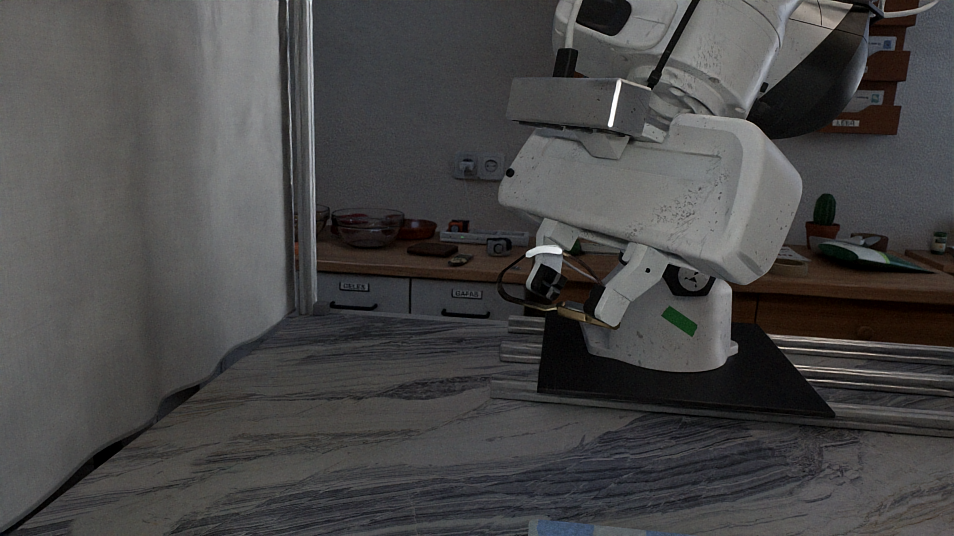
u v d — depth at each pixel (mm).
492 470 602
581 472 604
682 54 384
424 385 779
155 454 609
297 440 643
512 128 2101
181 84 690
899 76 1892
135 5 626
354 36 2097
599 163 426
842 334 1641
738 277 346
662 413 729
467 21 2048
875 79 1901
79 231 566
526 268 1717
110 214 594
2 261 480
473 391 768
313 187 989
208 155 766
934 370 884
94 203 578
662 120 455
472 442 651
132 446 621
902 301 1580
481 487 575
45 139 522
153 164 672
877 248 1928
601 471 607
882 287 1578
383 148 2161
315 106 2157
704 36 384
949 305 1597
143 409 653
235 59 810
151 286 675
